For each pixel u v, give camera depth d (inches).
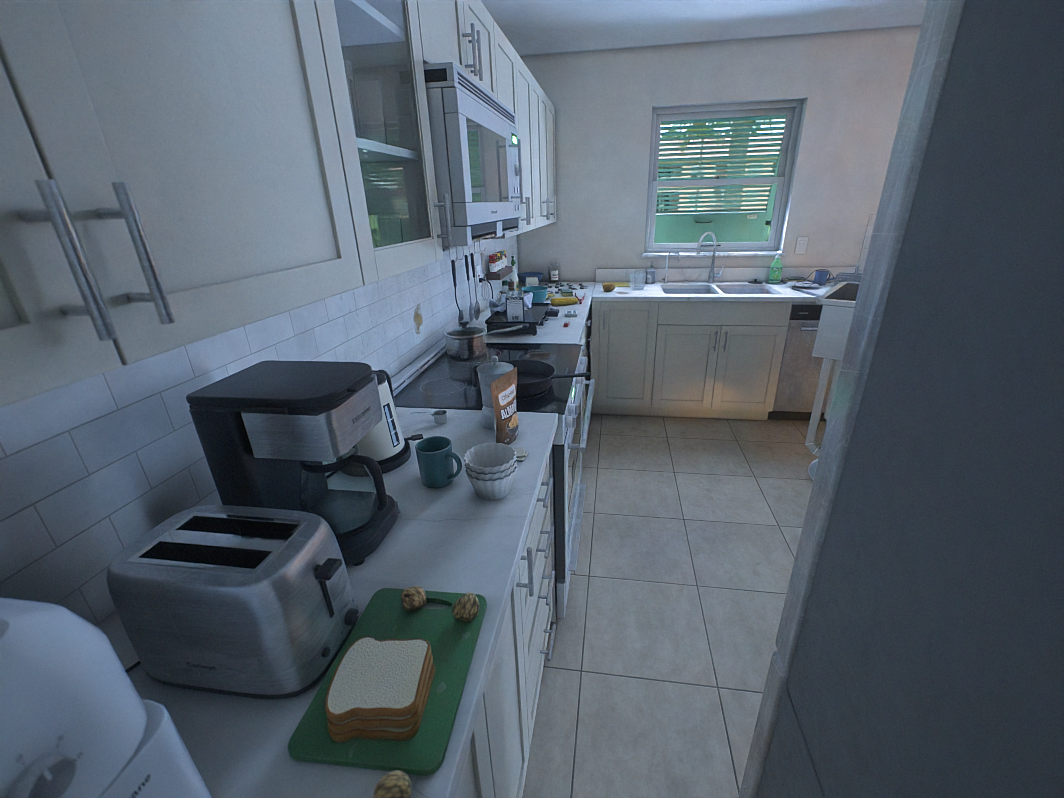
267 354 42.60
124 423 30.30
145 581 22.29
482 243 109.10
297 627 23.26
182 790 17.20
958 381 16.88
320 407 29.28
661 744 55.61
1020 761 13.85
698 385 131.44
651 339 128.02
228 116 22.91
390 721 21.79
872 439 22.28
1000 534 14.84
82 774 13.84
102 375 28.89
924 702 18.05
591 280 147.76
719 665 64.79
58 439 26.71
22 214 14.78
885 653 20.65
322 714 23.18
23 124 14.84
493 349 82.18
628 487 105.51
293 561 23.24
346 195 32.55
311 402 28.09
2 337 14.52
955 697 16.48
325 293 30.59
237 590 21.69
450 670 25.19
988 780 14.96
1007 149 15.10
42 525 26.10
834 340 91.65
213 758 21.86
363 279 35.21
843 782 23.80
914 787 18.45
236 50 23.24
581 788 51.66
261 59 24.87
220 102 22.43
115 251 17.70
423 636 27.23
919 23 111.26
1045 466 13.39
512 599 39.78
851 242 132.80
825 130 123.53
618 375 133.83
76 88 16.25
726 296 120.26
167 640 23.39
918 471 18.88
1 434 24.20
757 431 128.95
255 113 24.59
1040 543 13.46
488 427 52.82
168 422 33.31
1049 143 13.63
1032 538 13.72
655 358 129.94
